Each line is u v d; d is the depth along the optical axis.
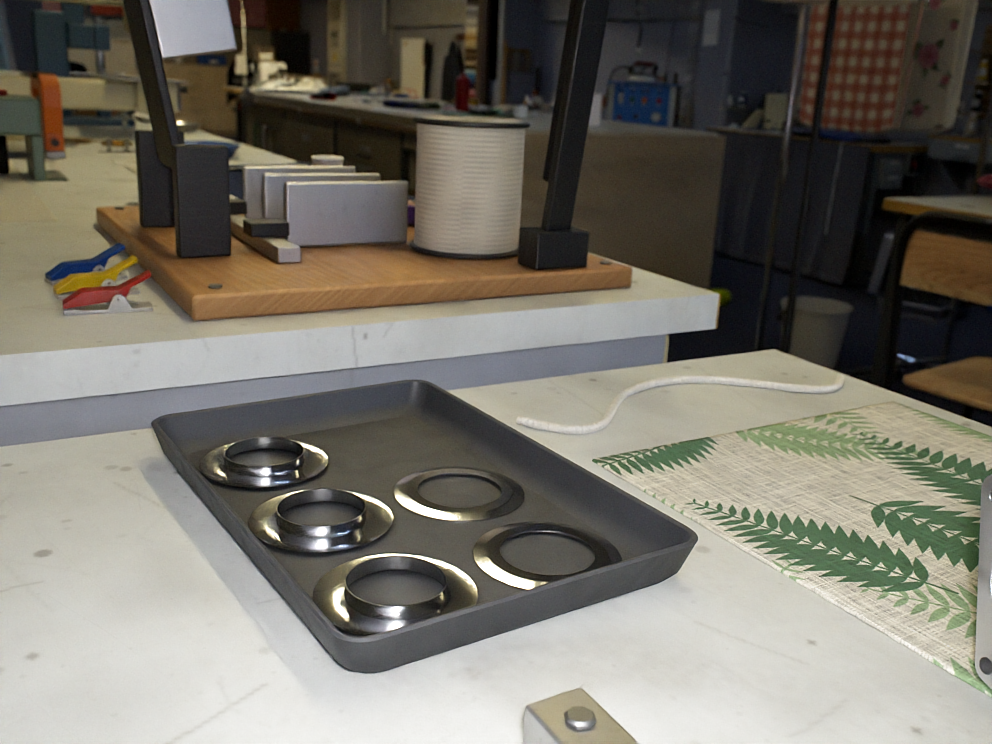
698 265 4.999
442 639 0.353
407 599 0.392
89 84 1.925
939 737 0.331
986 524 0.357
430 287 0.724
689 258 4.958
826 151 5.510
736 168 6.129
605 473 0.537
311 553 0.425
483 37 8.928
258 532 0.438
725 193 6.224
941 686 0.359
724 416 0.638
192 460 0.516
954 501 0.521
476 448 0.548
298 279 0.703
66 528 0.444
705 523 0.478
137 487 0.490
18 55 6.708
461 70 10.347
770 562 0.443
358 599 0.375
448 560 0.425
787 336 2.640
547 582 0.407
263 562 0.392
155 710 0.324
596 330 0.761
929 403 3.528
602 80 8.224
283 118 6.884
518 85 9.022
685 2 7.167
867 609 0.407
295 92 7.547
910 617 0.403
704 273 5.035
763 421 0.633
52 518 0.453
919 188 5.572
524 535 0.451
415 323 0.681
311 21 14.105
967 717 0.342
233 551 0.431
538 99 8.871
